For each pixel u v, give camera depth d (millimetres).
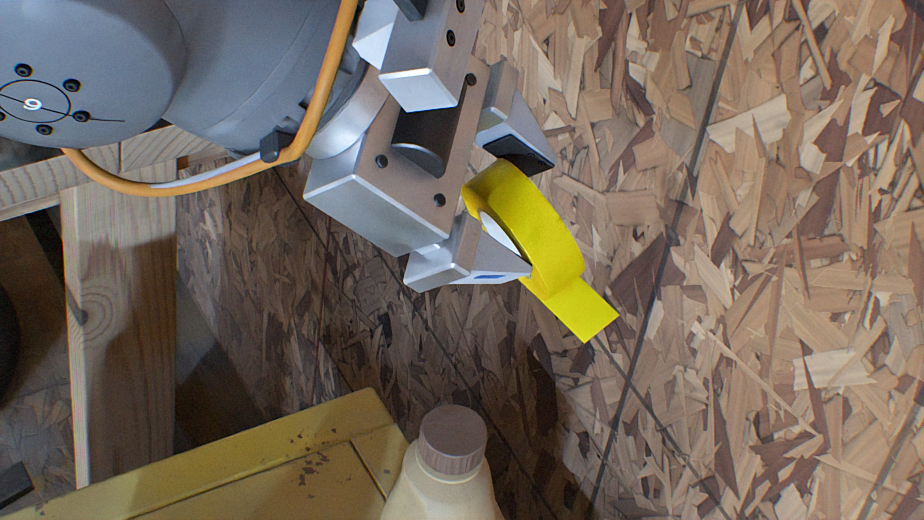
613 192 1162
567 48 1160
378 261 1549
